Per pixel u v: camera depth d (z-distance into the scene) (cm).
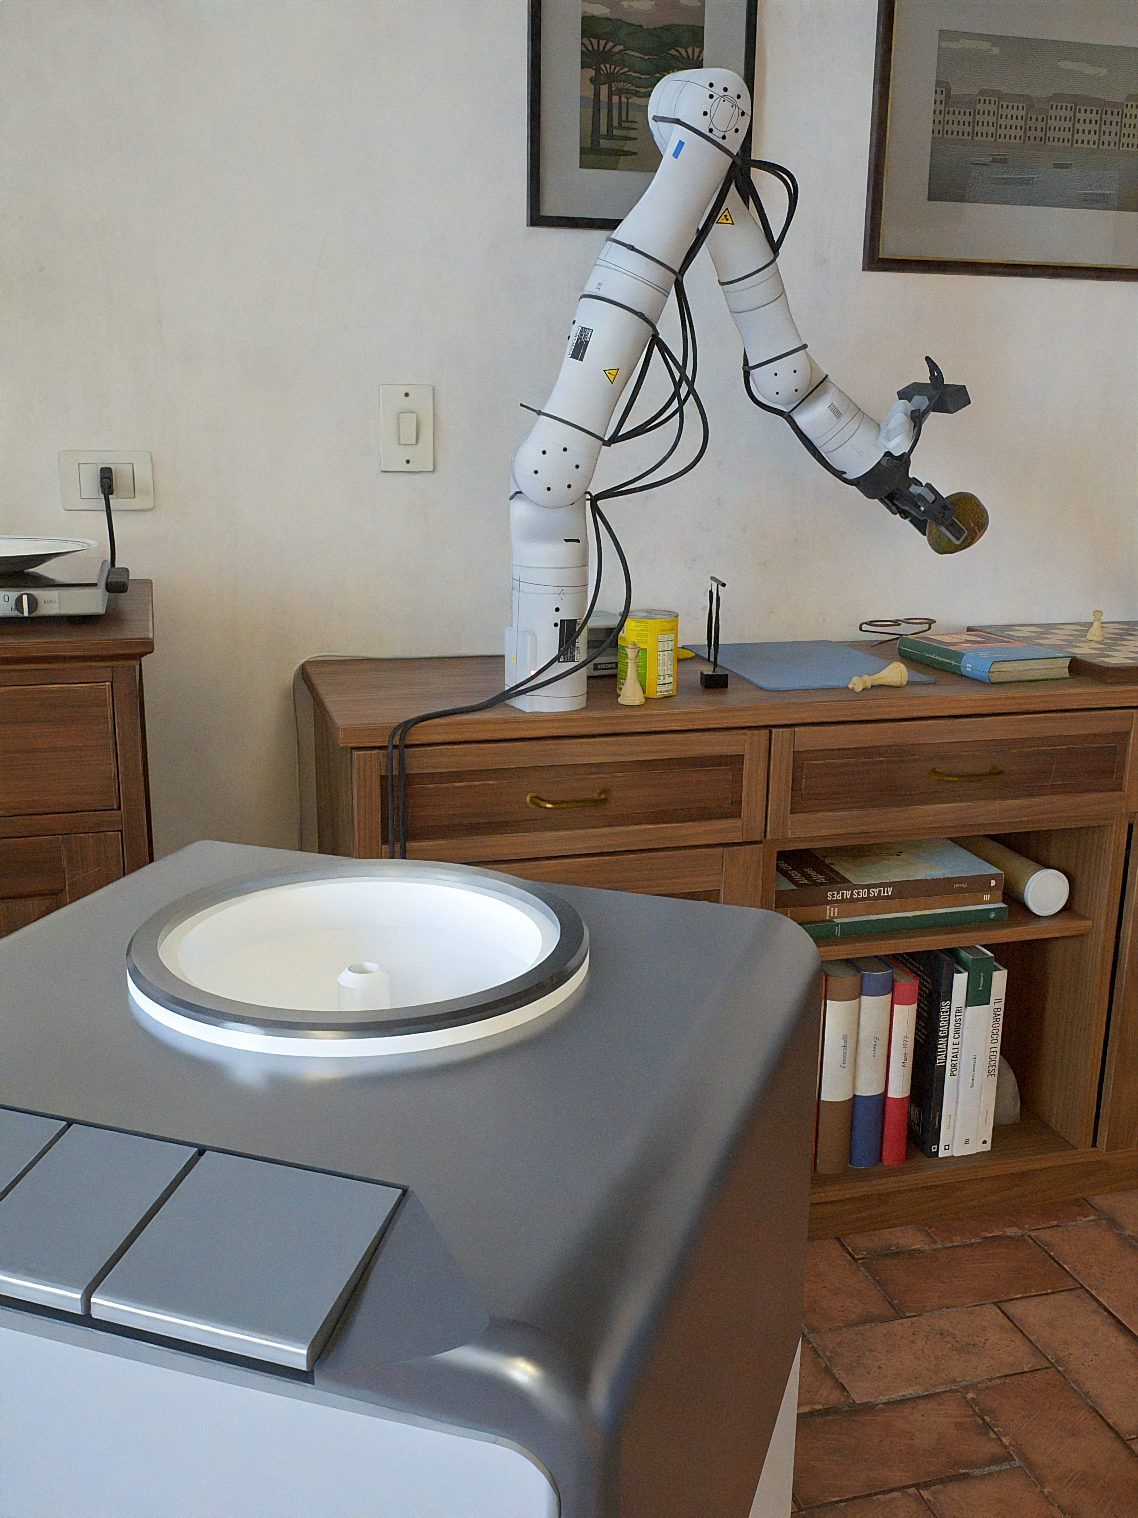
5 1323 36.6
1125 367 226.6
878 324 213.5
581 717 170.5
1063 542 231.2
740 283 168.0
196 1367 35.0
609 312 159.4
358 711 169.8
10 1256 37.2
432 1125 41.9
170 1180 39.4
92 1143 41.0
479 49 188.9
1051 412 224.9
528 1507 32.8
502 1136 41.4
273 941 59.7
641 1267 36.6
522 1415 32.4
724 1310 44.4
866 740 181.8
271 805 205.8
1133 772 194.4
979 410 221.4
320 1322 34.7
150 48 178.3
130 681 149.5
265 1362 35.0
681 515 212.2
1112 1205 214.7
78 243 181.4
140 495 189.9
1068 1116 212.6
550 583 167.1
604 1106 43.2
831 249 208.7
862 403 215.8
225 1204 38.5
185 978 50.7
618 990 51.6
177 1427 35.3
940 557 225.7
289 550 197.8
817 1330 184.9
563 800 172.7
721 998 51.2
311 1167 39.7
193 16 178.8
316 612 200.9
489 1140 41.1
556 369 201.9
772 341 171.2
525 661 169.5
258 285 188.4
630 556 211.6
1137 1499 157.1
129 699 150.0
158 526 192.3
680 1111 43.4
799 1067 55.5
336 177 187.9
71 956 54.1
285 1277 36.0
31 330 182.3
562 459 162.3
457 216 193.2
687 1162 41.4
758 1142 47.7
